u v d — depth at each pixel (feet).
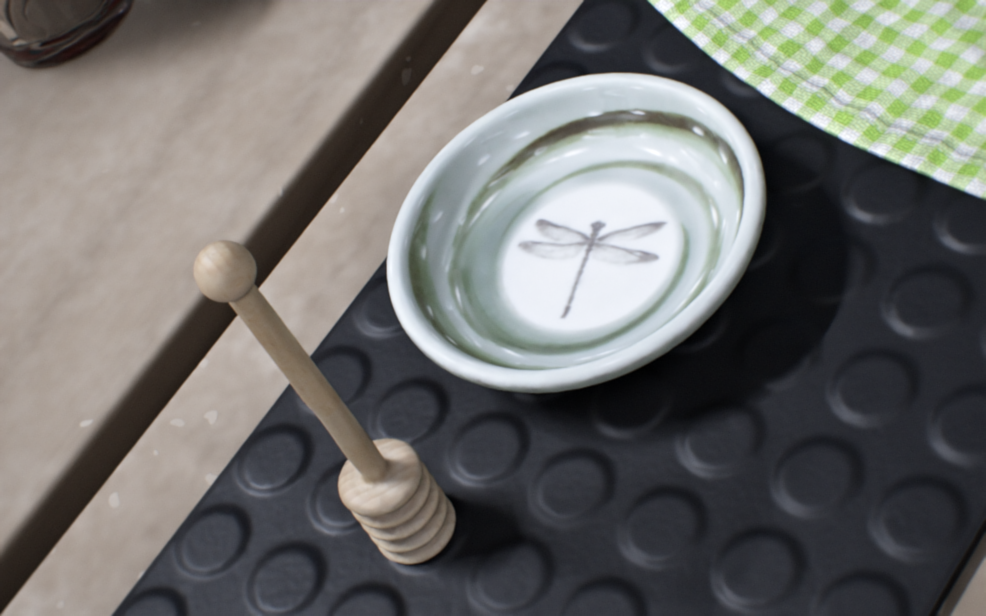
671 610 1.424
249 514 1.609
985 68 1.620
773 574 1.413
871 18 1.696
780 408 1.496
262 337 1.328
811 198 1.607
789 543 1.424
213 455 1.678
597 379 1.481
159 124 1.962
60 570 1.659
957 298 1.501
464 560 1.511
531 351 1.567
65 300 1.855
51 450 1.746
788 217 1.604
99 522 1.676
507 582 1.486
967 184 1.556
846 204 1.591
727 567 1.429
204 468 1.672
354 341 1.683
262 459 1.640
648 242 1.600
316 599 1.536
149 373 1.773
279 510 1.601
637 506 1.487
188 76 1.991
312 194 1.876
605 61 1.783
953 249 1.529
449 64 1.870
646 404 1.540
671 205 1.614
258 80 1.951
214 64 1.989
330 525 1.575
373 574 1.532
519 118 1.678
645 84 1.640
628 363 1.475
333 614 1.522
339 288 1.744
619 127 1.665
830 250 1.569
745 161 1.551
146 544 1.644
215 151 1.909
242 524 1.606
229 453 1.673
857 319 1.520
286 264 1.785
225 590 1.571
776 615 1.393
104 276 1.857
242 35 2.001
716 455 1.490
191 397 1.726
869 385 1.481
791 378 1.509
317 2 1.992
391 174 1.808
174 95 1.981
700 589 1.426
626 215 1.626
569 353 1.553
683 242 1.586
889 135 1.613
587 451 1.533
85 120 2.005
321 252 1.779
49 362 1.813
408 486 1.464
